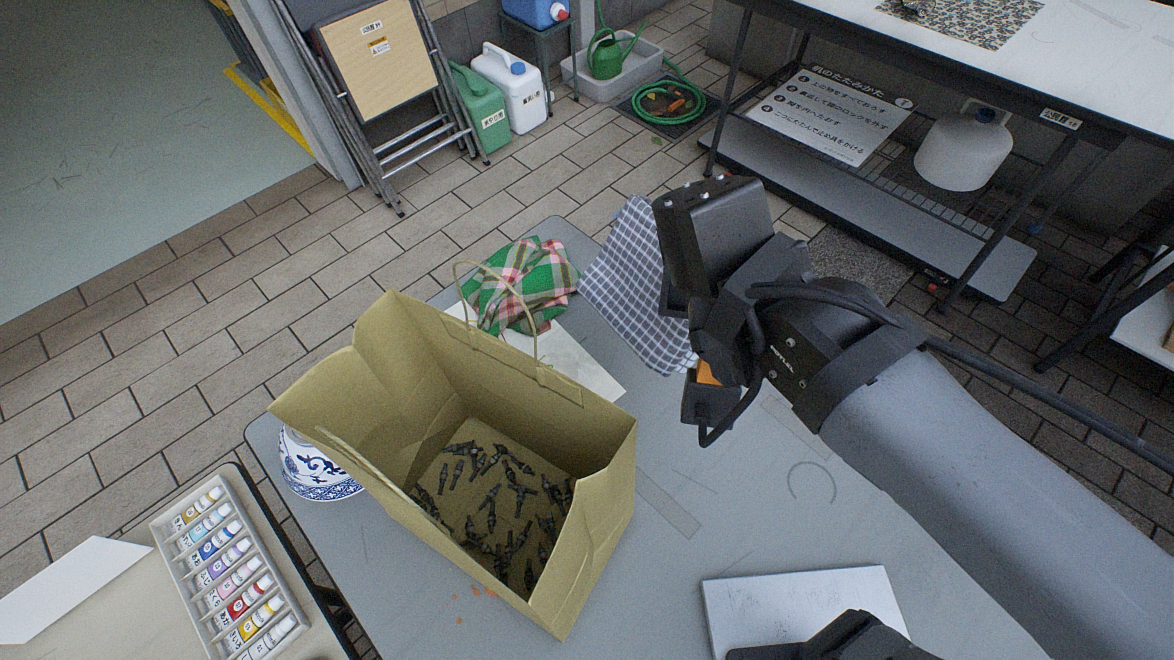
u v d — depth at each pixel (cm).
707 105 237.6
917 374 25.4
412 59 182.7
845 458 27.4
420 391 58.6
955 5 134.3
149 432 153.1
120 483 144.6
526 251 85.0
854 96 186.6
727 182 33.7
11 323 177.7
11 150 233.2
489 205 203.9
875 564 60.7
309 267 188.2
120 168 223.7
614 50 240.8
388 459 60.9
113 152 230.2
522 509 65.3
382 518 65.3
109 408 158.0
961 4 134.5
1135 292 126.3
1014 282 165.4
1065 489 21.7
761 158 203.2
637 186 207.7
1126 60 118.1
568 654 56.5
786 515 64.1
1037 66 117.8
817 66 198.2
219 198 210.8
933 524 23.9
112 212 207.9
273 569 64.2
